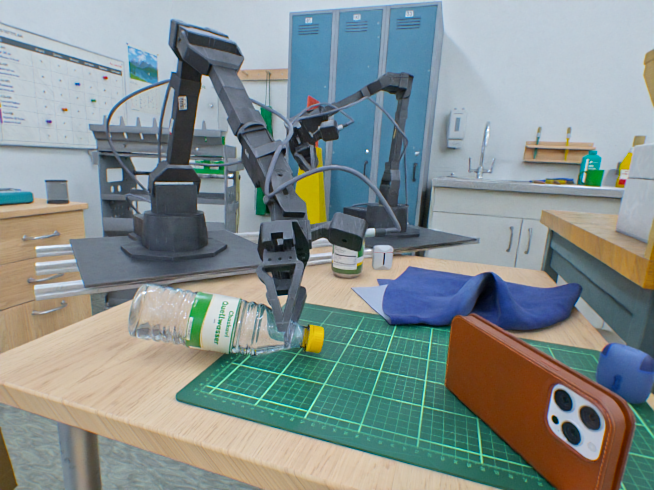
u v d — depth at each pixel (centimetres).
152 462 127.2
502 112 260.1
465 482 29.7
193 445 32.6
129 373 42.2
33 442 133.3
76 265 76.2
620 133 242.0
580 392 26.6
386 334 54.2
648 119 236.3
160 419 35.1
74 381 40.3
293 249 45.8
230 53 65.4
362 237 49.9
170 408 36.7
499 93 258.5
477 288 58.3
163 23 314.2
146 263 74.6
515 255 221.3
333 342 51.1
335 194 256.1
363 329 55.5
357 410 37.3
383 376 43.5
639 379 39.2
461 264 96.5
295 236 47.7
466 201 224.0
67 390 38.7
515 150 262.1
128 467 124.7
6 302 148.7
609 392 26.3
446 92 268.5
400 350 49.8
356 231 49.7
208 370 43.0
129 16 282.2
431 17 218.4
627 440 25.3
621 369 40.3
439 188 227.3
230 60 64.2
